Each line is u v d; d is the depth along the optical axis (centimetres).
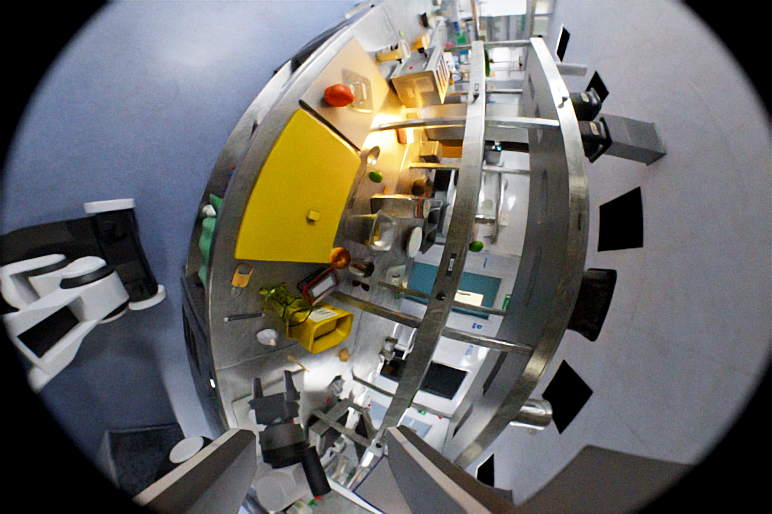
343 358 74.5
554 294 35.3
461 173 48.9
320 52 30.9
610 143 33.0
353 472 242.8
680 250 36.4
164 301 54.9
